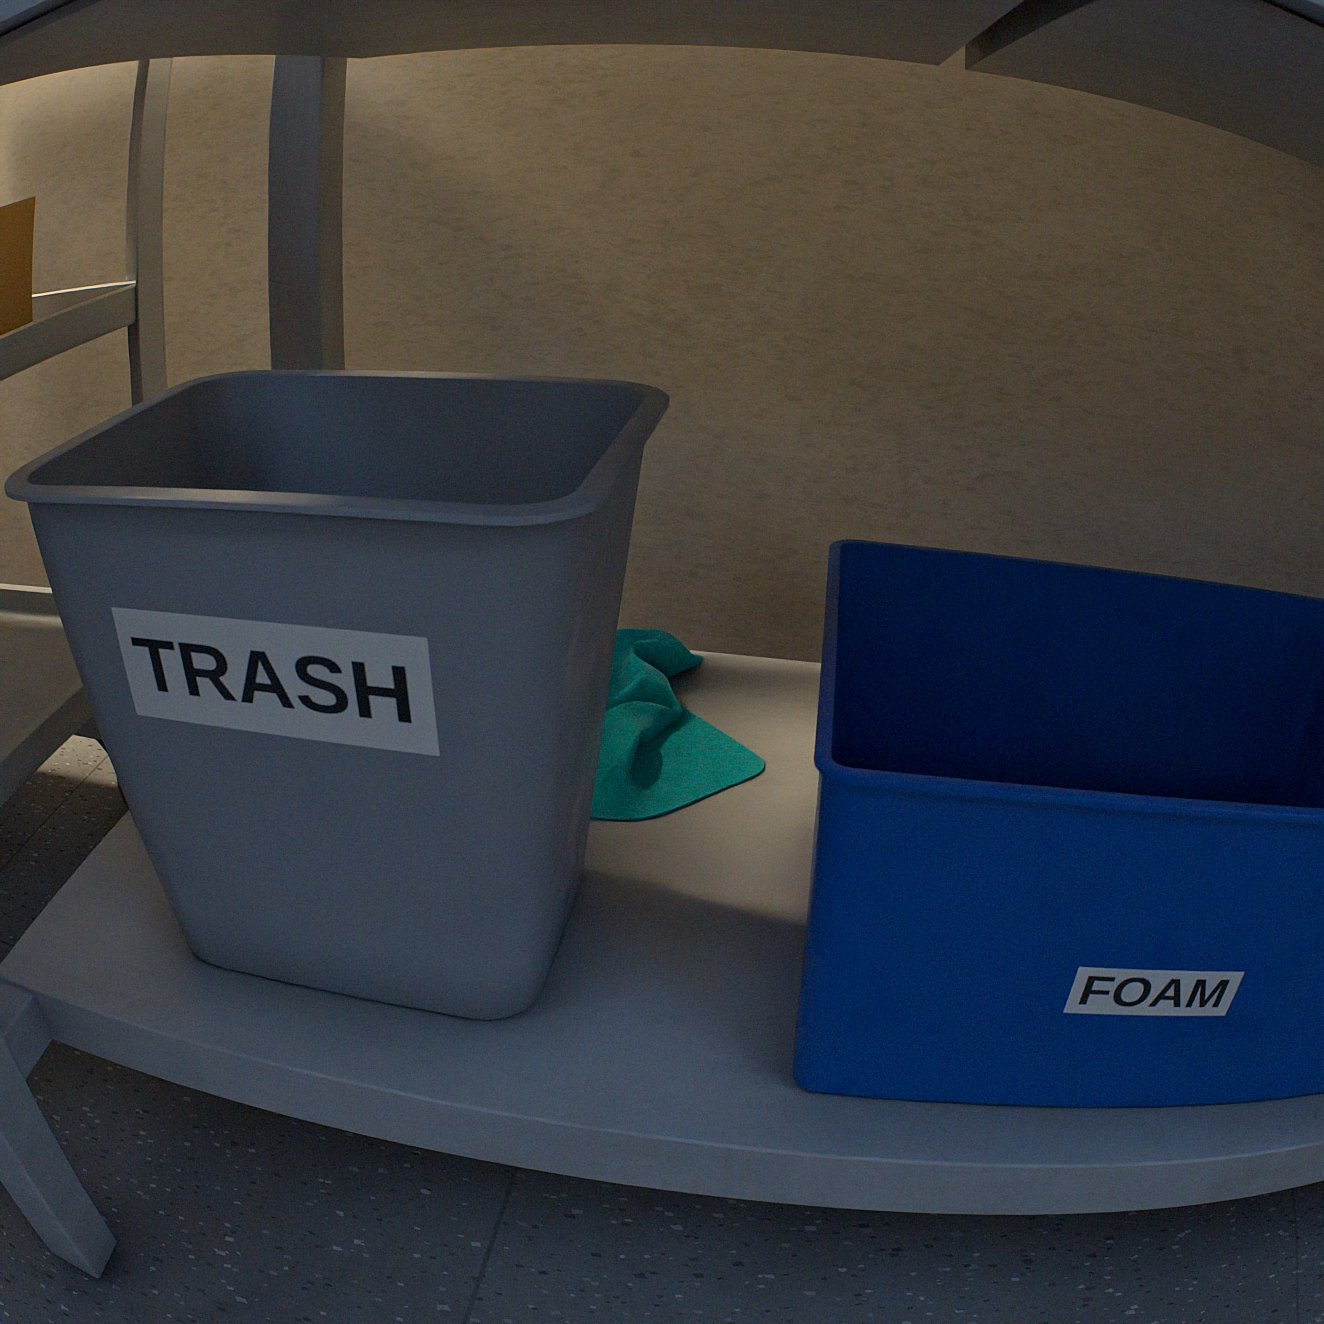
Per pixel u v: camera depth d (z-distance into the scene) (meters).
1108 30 0.370
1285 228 0.846
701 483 1.058
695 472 1.055
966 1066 0.533
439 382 0.638
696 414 1.030
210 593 0.475
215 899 0.583
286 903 0.573
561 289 0.997
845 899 0.494
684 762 0.847
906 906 0.491
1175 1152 0.504
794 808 0.800
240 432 0.664
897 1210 0.535
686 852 0.750
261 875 0.565
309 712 0.500
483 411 0.640
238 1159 0.739
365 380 0.644
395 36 0.631
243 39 0.517
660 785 0.817
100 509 0.461
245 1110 0.786
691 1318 0.647
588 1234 0.711
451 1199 0.731
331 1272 0.657
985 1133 0.531
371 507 0.430
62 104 0.954
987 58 0.616
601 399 0.628
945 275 0.937
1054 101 0.846
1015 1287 0.656
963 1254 0.690
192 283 1.040
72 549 0.475
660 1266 0.688
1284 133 0.544
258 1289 0.631
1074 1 0.338
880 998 0.519
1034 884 0.476
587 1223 0.720
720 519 1.071
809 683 0.970
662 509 1.076
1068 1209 0.522
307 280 0.875
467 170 0.957
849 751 0.760
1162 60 0.414
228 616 0.480
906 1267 0.683
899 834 0.474
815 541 1.066
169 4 0.319
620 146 0.930
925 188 0.905
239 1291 0.625
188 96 0.947
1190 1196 0.510
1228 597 0.673
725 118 0.905
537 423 0.638
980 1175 0.515
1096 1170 0.505
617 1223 0.722
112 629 0.496
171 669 0.501
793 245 0.948
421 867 0.540
